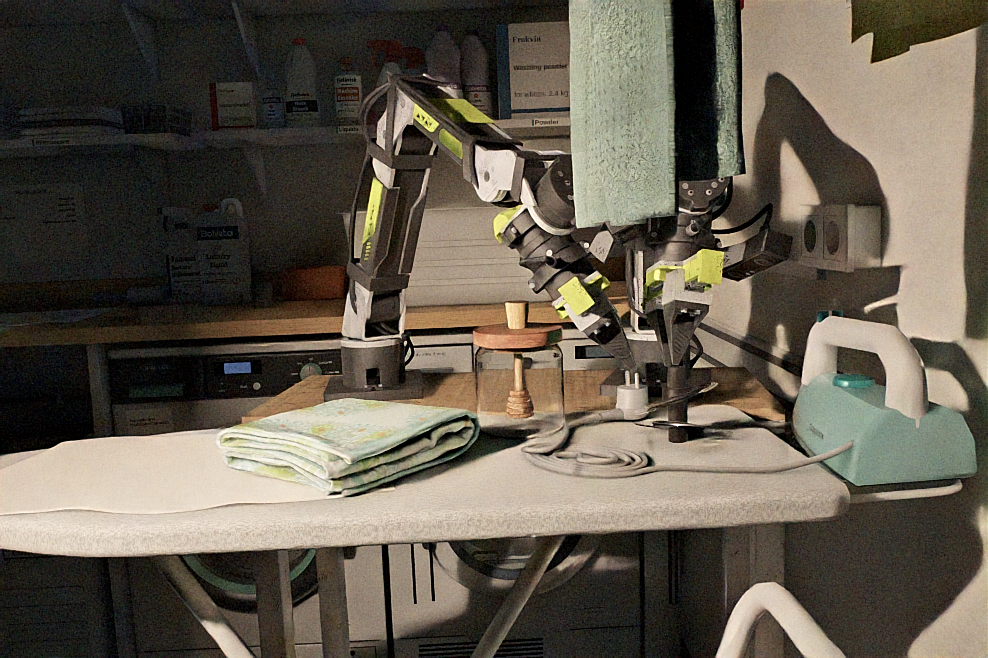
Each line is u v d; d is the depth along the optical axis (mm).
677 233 925
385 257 1242
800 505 762
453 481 836
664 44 392
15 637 2119
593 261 2617
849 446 813
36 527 762
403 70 2546
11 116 2375
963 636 902
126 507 791
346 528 750
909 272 984
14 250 2564
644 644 2173
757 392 1232
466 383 1383
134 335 1976
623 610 2158
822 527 1263
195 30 2511
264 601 1245
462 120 1050
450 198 2597
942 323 919
